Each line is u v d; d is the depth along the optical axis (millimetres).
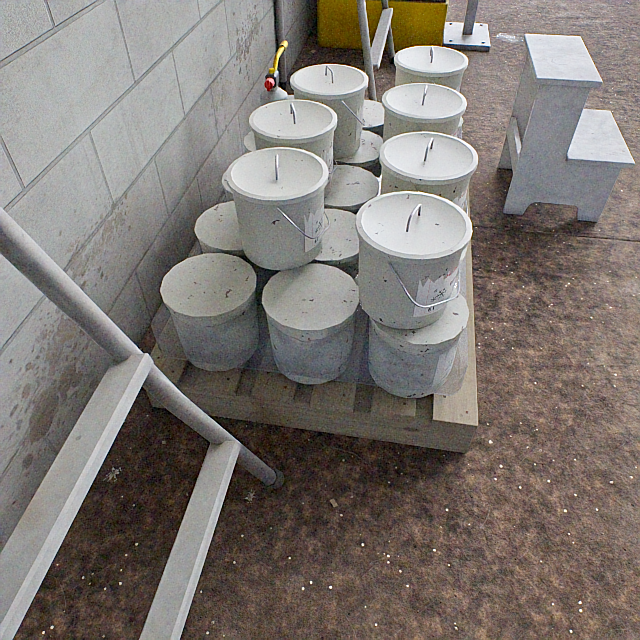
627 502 1180
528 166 1819
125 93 1288
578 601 1040
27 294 1026
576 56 1709
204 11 1694
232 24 1957
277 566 1090
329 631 1006
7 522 1048
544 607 1033
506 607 1033
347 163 1571
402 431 1247
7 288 971
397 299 1029
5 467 1023
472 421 1179
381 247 960
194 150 1748
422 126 1347
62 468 606
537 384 1411
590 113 1980
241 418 1330
